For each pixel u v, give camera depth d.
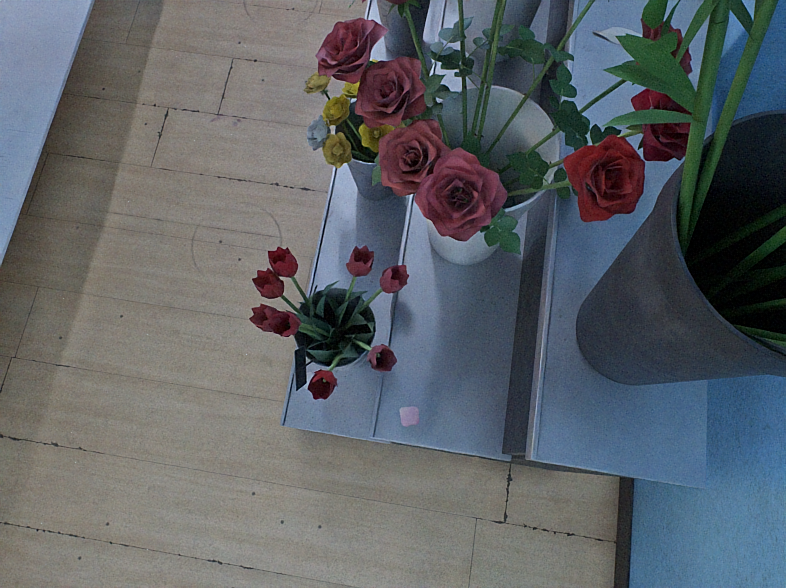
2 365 1.485
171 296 1.526
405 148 0.611
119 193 1.609
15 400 1.460
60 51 1.461
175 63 1.719
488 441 0.989
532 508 1.372
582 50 0.867
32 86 1.435
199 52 1.728
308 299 1.096
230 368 1.473
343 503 1.382
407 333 1.041
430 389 1.014
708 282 0.598
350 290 1.082
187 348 1.488
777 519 0.806
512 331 1.039
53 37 1.473
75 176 1.625
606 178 0.563
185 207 1.594
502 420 0.998
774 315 0.581
